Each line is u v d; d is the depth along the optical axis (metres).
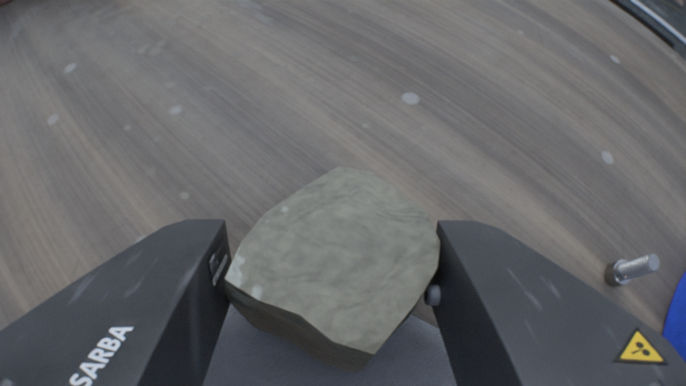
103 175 0.135
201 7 0.182
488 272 0.071
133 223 0.127
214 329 0.081
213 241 0.085
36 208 0.128
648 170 0.144
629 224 0.132
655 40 0.202
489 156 0.143
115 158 0.139
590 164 0.144
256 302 0.079
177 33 0.172
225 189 0.134
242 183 0.135
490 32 0.179
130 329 0.053
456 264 0.079
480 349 0.060
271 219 0.089
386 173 0.139
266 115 0.149
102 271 0.069
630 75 0.175
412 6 0.185
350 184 0.096
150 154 0.140
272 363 0.108
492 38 0.176
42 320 0.051
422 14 0.182
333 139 0.144
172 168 0.137
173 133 0.144
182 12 0.180
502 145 0.146
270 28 0.173
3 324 0.104
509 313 0.058
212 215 0.130
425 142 0.145
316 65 0.161
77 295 0.060
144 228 0.127
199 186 0.134
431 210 0.133
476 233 0.088
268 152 0.141
